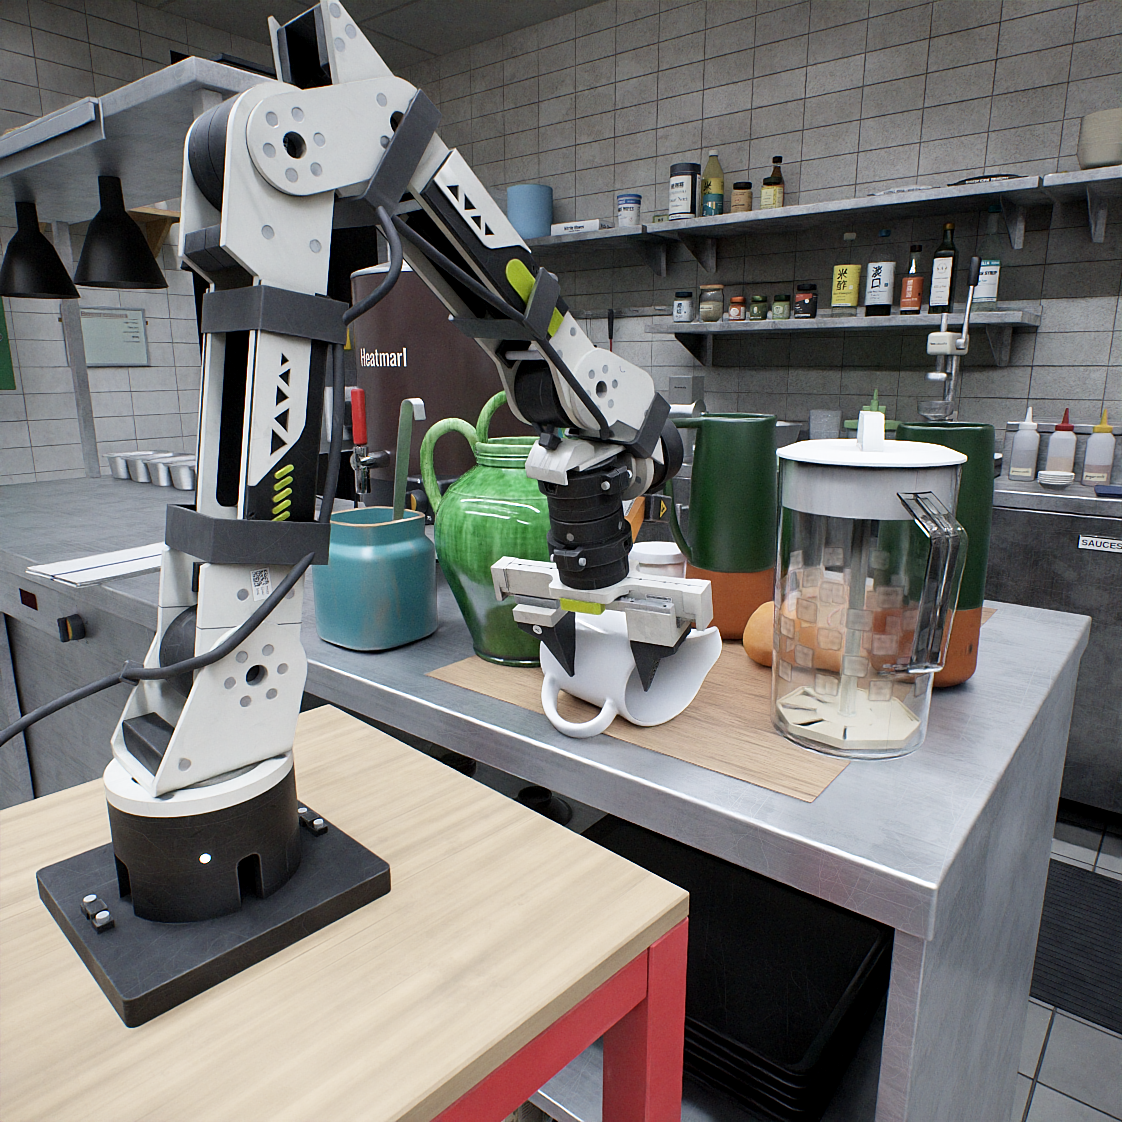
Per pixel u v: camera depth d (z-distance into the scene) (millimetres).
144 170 1586
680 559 990
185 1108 331
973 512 744
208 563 407
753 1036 776
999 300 2595
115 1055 356
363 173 422
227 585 412
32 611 1397
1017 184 2252
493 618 826
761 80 2929
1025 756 719
